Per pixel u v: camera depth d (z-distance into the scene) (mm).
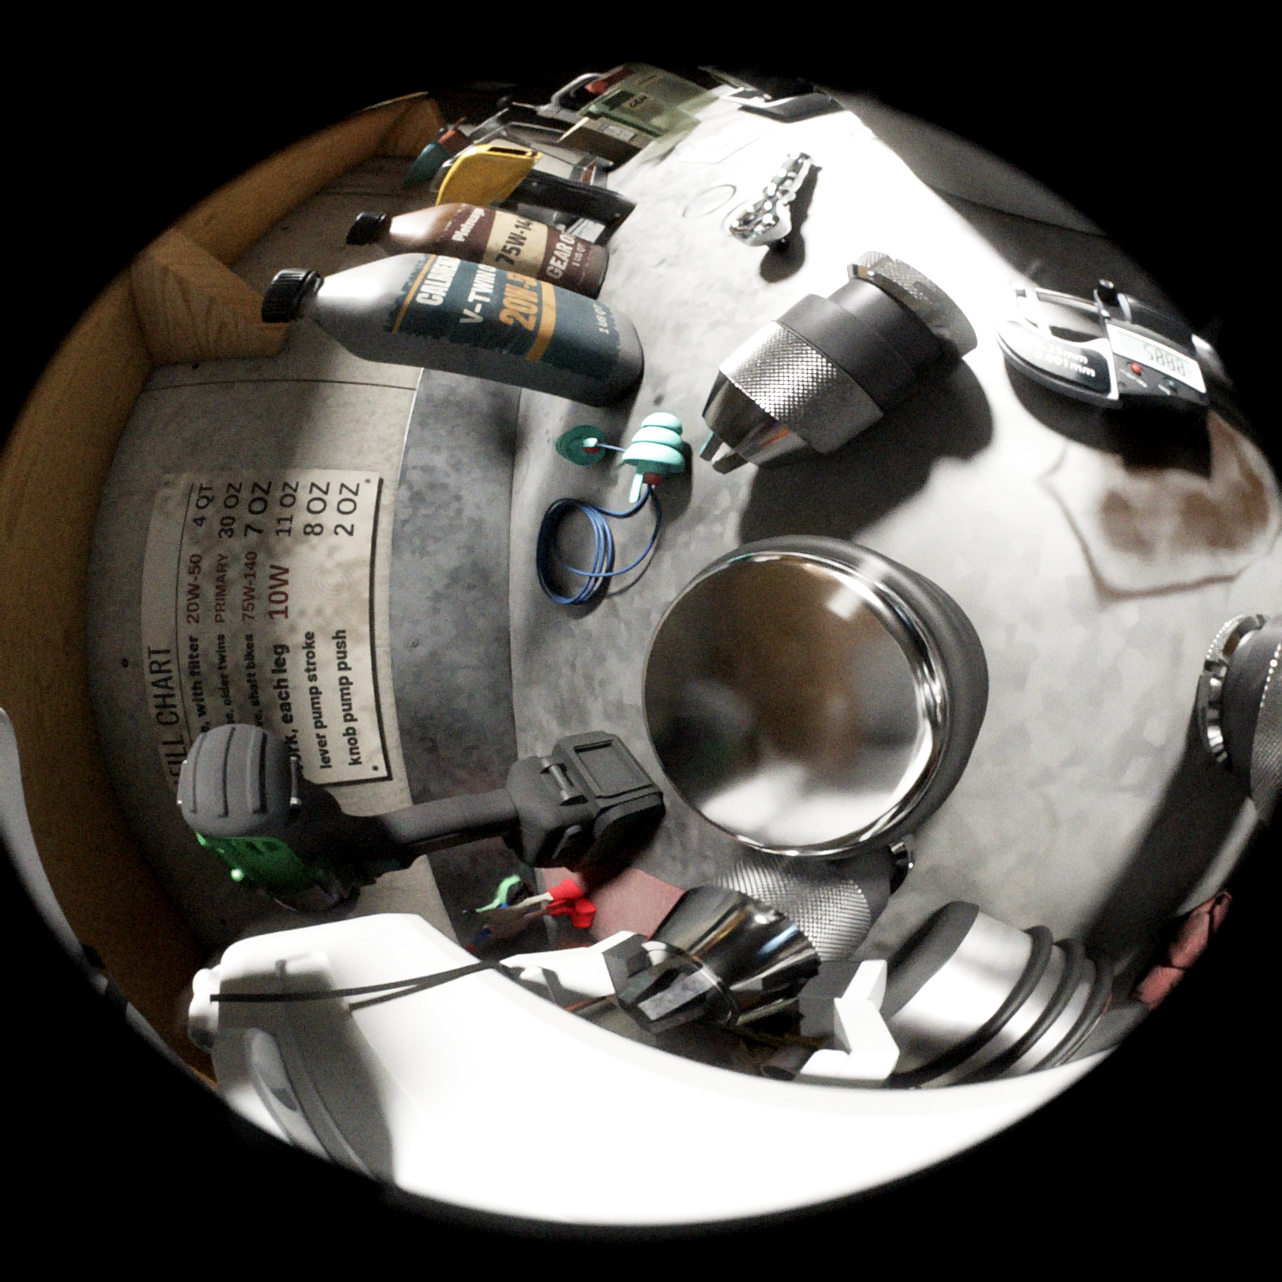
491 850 355
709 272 151
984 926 61
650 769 221
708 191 125
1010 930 56
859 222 73
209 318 90
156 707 164
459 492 328
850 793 55
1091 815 58
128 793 131
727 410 108
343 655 276
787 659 64
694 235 150
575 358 178
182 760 177
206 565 194
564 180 142
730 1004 55
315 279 89
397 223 116
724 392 105
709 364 166
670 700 86
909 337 67
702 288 158
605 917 270
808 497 139
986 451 84
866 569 59
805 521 142
